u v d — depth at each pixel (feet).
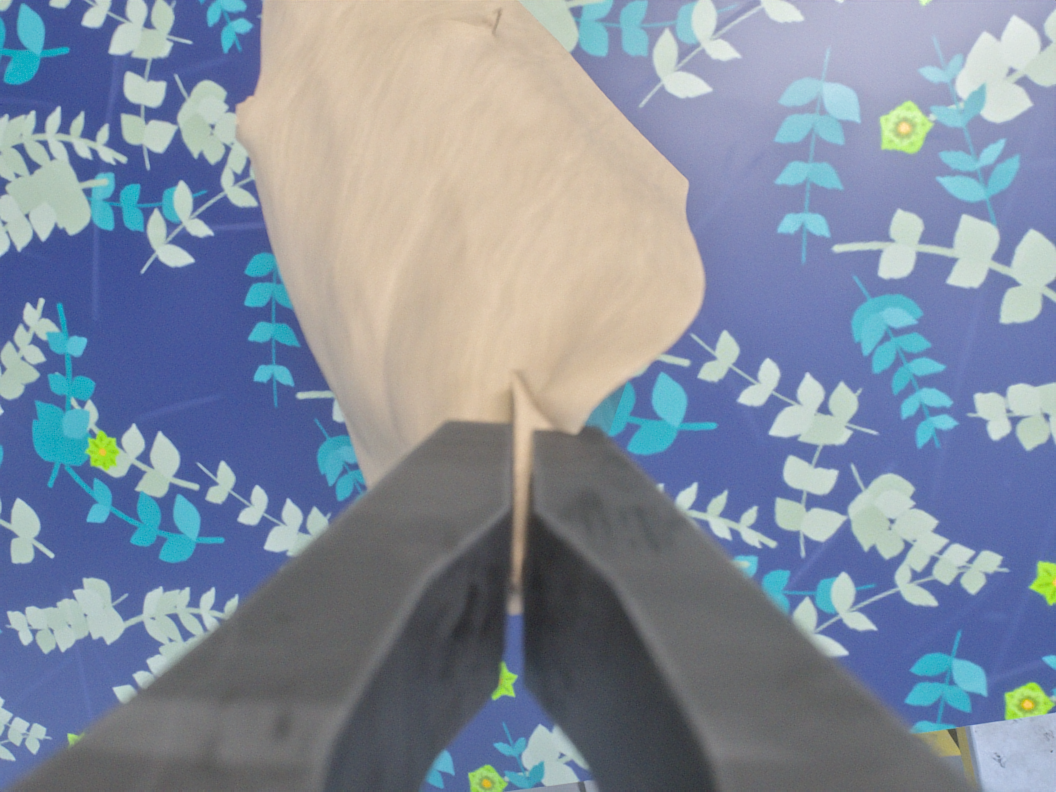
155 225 1.100
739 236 0.954
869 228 0.925
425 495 0.247
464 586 0.229
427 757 0.235
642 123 0.955
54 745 1.281
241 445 1.128
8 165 1.130
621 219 0.452
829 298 0.946
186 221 1.090
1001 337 0.916
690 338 0.984
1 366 1.186
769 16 0.910
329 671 0.174
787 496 0.991
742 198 0.947
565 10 0.952
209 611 1.182
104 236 1.118
